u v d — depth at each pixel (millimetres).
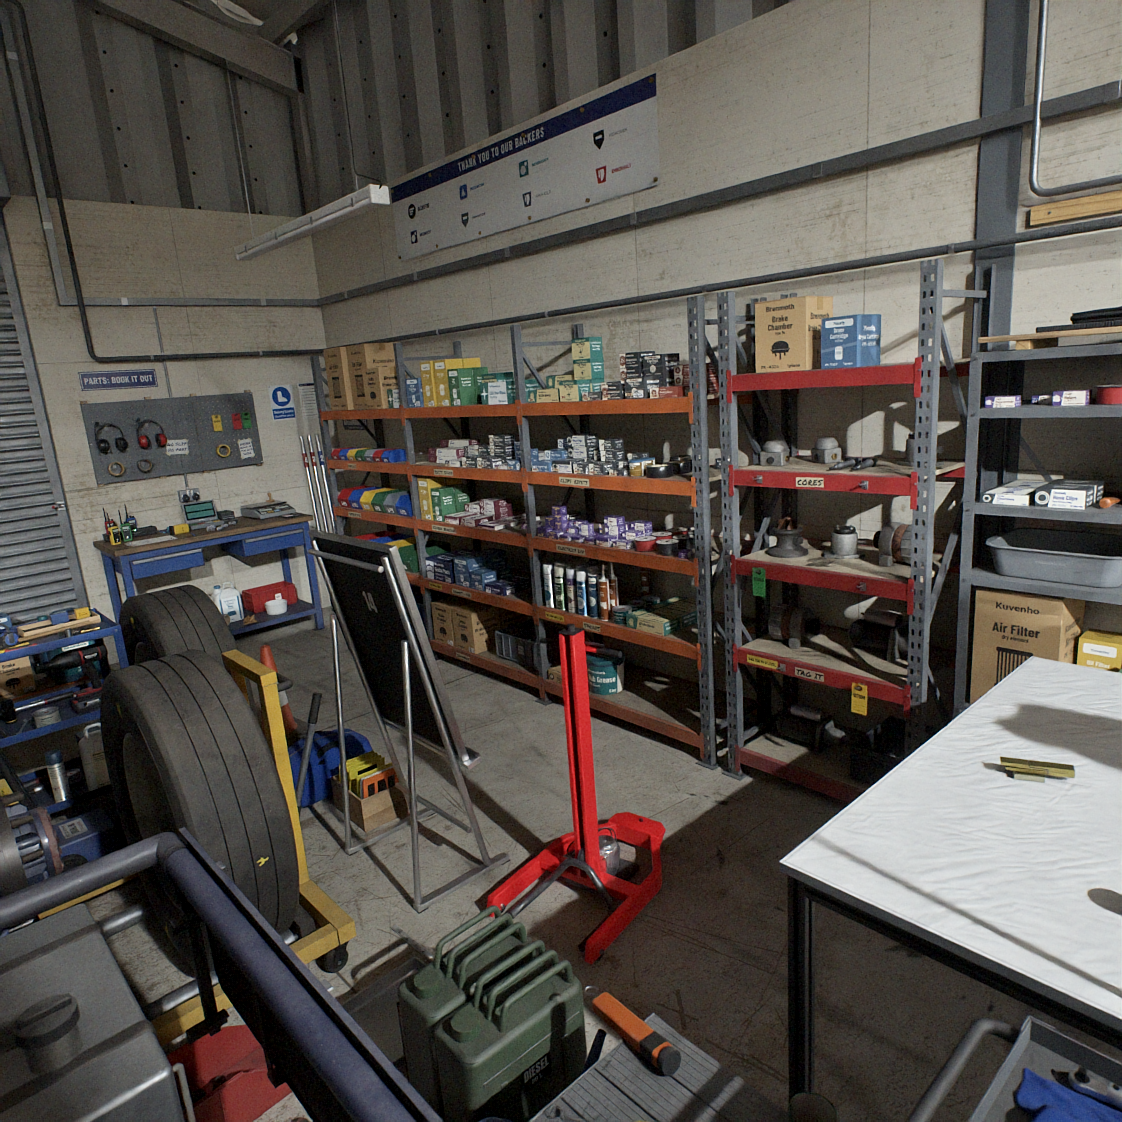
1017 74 2635
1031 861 1487
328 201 6182
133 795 2771
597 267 4199
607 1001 1672
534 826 3288
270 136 6155
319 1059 1130
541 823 3306
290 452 6505
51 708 3466
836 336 2862
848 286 3219
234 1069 2198
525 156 4397
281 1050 1514
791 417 3484
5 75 4990
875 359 2883
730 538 3308
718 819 3238
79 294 5293
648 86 3710
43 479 5428
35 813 2314
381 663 2997
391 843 3243
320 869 3102
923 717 2864
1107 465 2688
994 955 1266
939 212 2911
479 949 1937
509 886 2781
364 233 5802
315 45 5914
